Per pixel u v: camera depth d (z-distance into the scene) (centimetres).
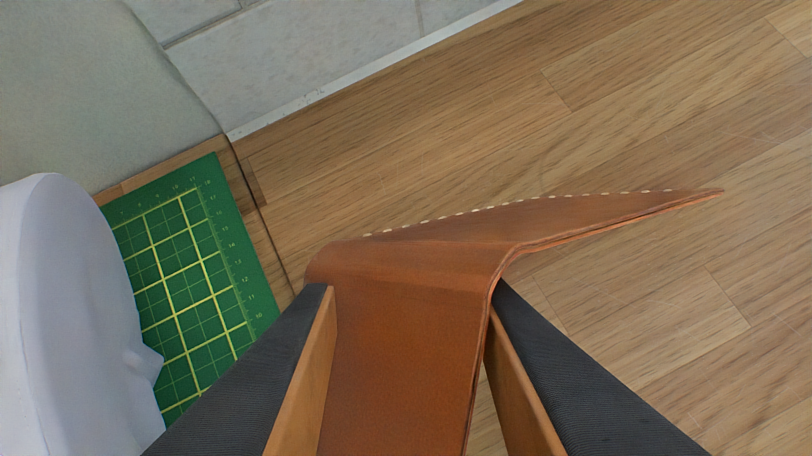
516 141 37.8
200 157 40.7
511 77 39.8
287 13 34.8
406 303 9.7
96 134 37.0
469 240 10.0
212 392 6.4
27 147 35.4
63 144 36.5
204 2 31.8
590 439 5.2
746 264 32.7
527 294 33.7
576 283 33.6
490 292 8.4
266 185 39.0
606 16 40.8
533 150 37.4
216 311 35.7
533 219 11.6
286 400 6.4
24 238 22.0
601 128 37.3
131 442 25.1
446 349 8.7
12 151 35.2
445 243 10.0
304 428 6.9
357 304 10.8
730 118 36.4
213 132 41.5
